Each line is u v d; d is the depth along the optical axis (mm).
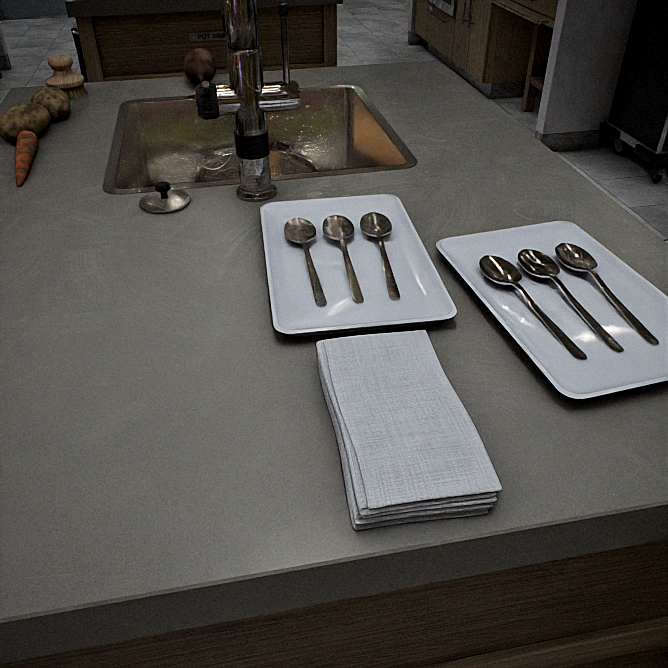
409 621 592
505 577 579
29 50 5304
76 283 754
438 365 586
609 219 865
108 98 1313
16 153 1023
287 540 471
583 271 734
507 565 503
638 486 506
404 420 529
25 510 495
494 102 4091
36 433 560
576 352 627
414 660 639
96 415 577
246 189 921
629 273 729
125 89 1360
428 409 538
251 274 765
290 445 546
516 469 522
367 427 524
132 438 554
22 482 517
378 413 537
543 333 656
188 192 949
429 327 677
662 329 659
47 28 5952
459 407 540
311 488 509
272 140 1389
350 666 621
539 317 670
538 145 1080
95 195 945
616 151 3382
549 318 667
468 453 501
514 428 558
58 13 6494
